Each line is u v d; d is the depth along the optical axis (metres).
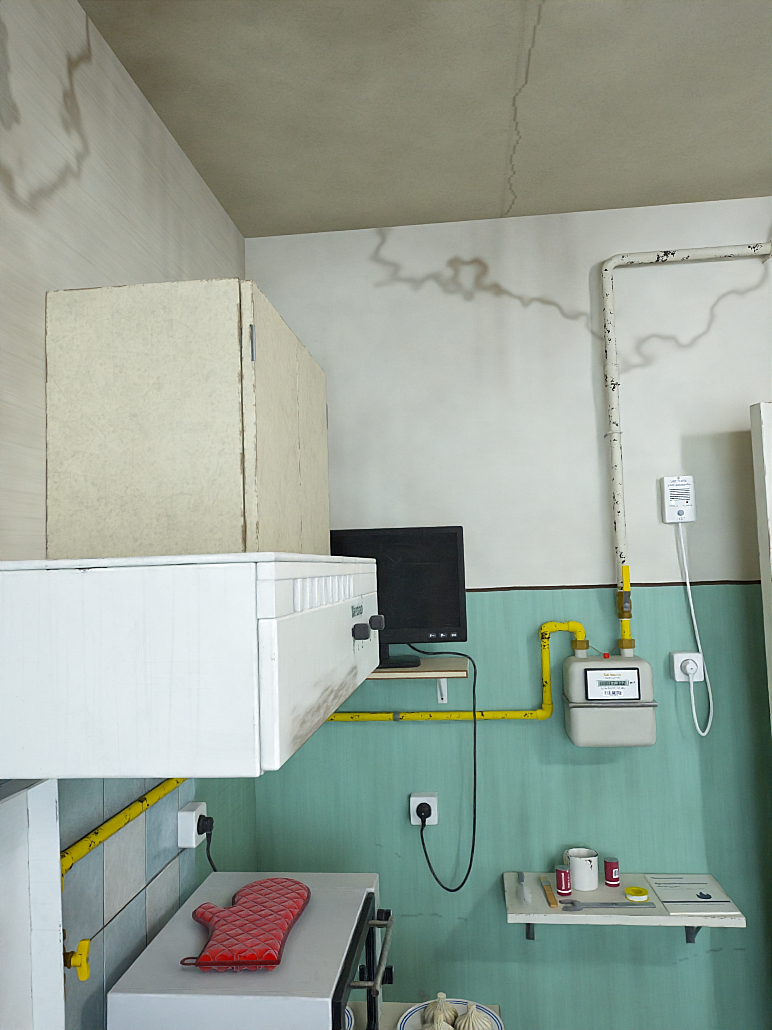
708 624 1.959
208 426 1.082
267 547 1.111
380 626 0.885
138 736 0.482
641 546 1.990
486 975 1.961
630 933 1.931
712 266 2.018
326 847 2.025
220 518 1.071
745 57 1.453
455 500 2.049
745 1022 1.889
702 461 1.988
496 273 2.078
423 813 1.937
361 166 1.796
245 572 0.481
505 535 2.029
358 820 2.021
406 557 1.909
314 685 0.581
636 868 1.939
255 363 1.087
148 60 1.405
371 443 2.084
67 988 1.090
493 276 2.078
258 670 0.479
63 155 1.191
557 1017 1.936
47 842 0.991
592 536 2.005
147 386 1.095
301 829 2.035
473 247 2.089
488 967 1.962
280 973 1.134
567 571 2.006
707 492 1.981
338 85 1.494
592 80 1.505
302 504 1.351
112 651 0.487
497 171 1.839
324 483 1.561
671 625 1.969
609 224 2.054
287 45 1.377
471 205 2.007
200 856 1.643
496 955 1.962
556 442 2.031
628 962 1.927
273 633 0.477
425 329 2.088
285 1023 1.068
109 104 1.356
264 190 1.894
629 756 1.959
